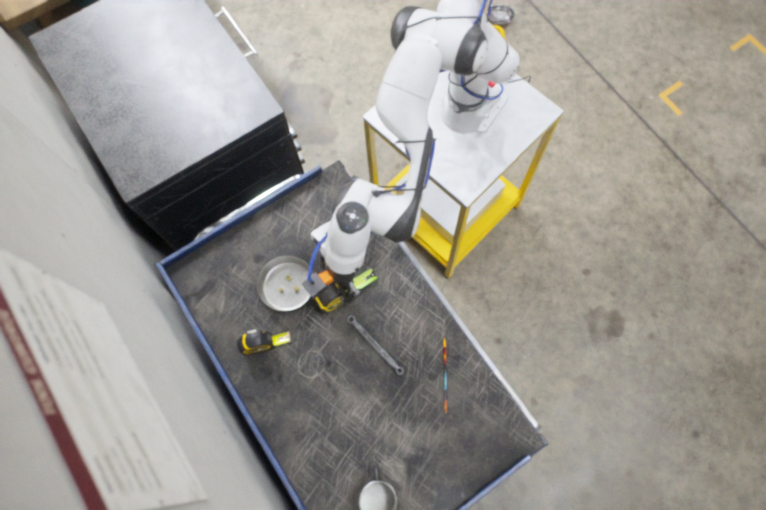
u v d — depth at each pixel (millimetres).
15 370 687
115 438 822
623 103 2900
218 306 1601
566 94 2917
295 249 1655
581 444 2375
